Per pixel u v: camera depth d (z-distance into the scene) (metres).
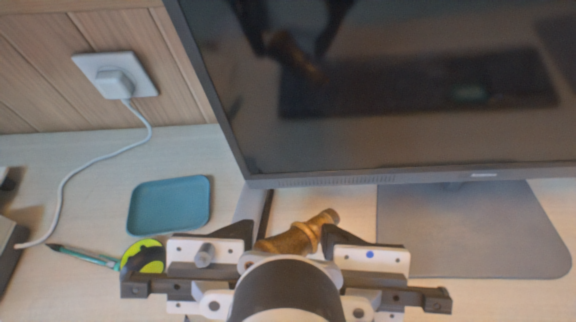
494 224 0.478
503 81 0.281
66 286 0.507
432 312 0.200
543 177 0.409
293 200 0.538
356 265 0.211
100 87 0.515
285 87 0.287
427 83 0.283
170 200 0.556
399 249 0.212
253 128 0.333
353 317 0.188
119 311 0.482
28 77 0.553
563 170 0.395
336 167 0.392
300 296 0.150
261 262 0.184
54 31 0.482
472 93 0.292
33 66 0.536
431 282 0.459
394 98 0.297
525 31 0.243
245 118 0.321
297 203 0.534
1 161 0.636
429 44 0.251
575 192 0.502
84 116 0.632
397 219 0.494
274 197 0.544
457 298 0.447
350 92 0.291
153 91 0.555
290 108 0.309
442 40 0.248
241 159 0.377
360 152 0.366
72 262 0.525
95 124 0.648
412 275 0.455
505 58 0.262
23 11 0.455
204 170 0.583
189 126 0.635
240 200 0.489
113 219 0.554
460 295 0.448
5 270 0.511
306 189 0.545
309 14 0.231
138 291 0.198
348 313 0.188
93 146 0.633
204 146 0.608
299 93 0.293
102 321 0.478
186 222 0.533
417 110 0.310
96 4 0.443
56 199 0.584
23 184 0.606
